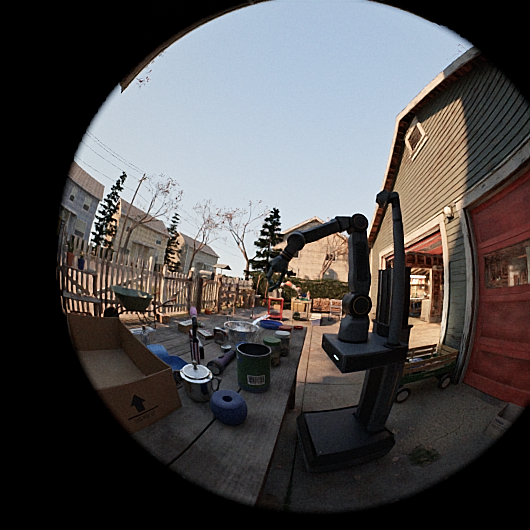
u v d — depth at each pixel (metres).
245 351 0.432
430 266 5.012
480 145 0.848
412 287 6.877
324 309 7.123
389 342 0.565
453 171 1.463
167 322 2.037
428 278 7.709
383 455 0.355
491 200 0.967
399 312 0.576
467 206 1.319
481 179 0.999
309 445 0.430
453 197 1.554
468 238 1.302
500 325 0.725
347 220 0.776
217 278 4.655
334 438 0.478
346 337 0.648
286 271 0.680
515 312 0.570
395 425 0.664
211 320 0.959
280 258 0.706
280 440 0.558
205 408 0.195
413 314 6.156
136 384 0.074
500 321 0.741
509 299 0.686
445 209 1.637
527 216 0.484
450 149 1.409
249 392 0.328
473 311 1.123
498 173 0.707
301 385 1.406
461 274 1.414
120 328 0.195
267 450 0.129
